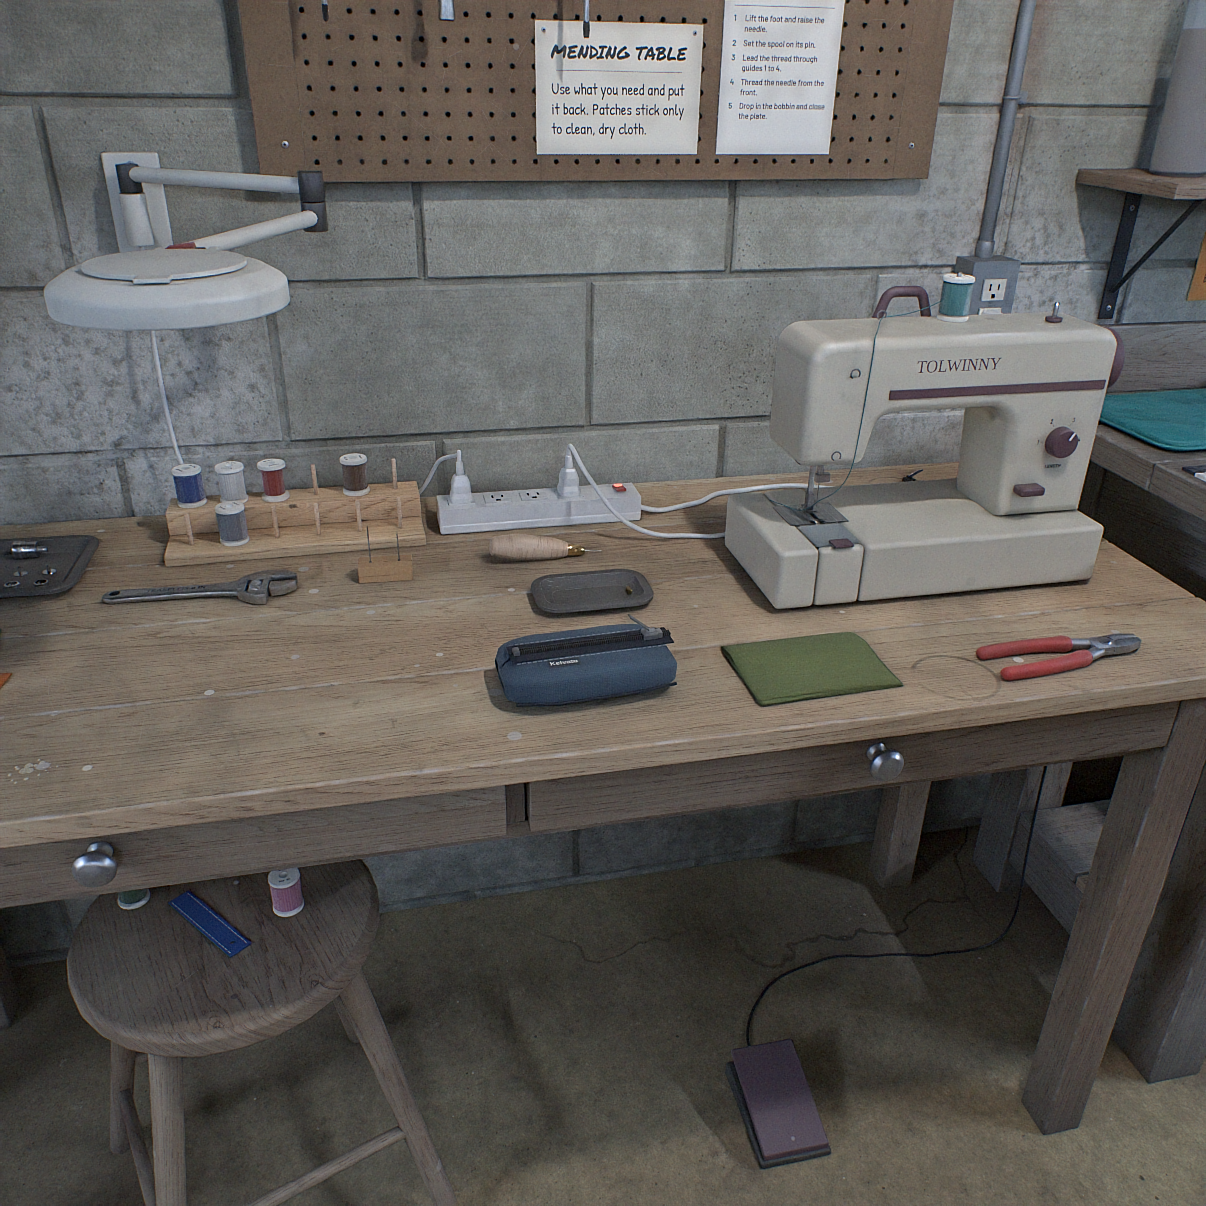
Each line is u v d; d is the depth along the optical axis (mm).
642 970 1658
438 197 1263
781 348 1112
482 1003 1594
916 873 1868
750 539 1171
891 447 1561
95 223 1194
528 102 1214
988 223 1415
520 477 1452
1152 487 1292
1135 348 1532
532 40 1209
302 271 1267
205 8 1124
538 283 1339
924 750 1038
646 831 1800
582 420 1433
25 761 869
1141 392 1563
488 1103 1442
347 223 1254
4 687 970
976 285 1420
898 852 1795
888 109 1309
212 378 1300
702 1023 1568
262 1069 1484
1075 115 1401
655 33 1209
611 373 1414
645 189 1313
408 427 1384
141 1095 1444
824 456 1090
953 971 1666
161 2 1113
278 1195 1137
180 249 822
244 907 1135
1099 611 1142
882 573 1126
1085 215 1463
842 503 1212
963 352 1071
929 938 1729
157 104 1160
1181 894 1387
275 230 997
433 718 935
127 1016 1004
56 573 1175
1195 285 1550
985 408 1163
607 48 1205
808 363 1049
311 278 1273
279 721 927
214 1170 1348
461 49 1174
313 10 1125
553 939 1713
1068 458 1160
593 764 902
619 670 947
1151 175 1346
